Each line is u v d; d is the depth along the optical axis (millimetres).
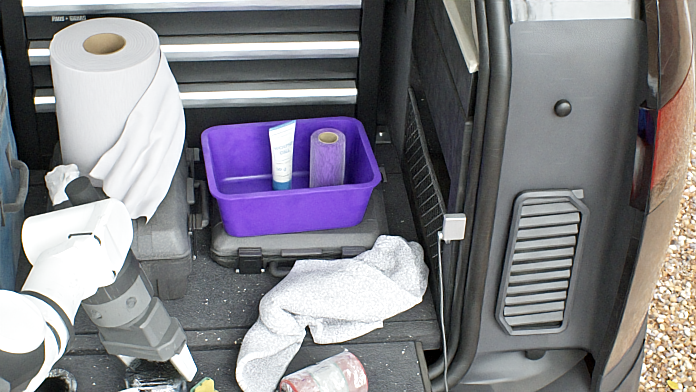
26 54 1790
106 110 1611
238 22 1803
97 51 1671
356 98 1878
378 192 1836
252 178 1828
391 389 1572
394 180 1951
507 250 1585
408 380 1587
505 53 1396
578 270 1618
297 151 1826
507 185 1539
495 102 1419
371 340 1651
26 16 1751
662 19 1421
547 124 1499
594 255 1629
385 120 2094
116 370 1572
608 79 1480
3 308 1133
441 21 1611
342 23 1826
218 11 1787
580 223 1579
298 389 1480
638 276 1549
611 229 1599
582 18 1449
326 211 1711
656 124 1431
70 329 1218
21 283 1700
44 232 1363
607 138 1524
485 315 1652
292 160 1832
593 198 1574
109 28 1671
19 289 1690
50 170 1773
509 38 1397
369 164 1732
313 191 1667
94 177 1655
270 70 1862
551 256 1603
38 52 1761
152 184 1670
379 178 1699
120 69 1583
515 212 1552
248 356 1550
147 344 1464
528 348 1691
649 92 1431
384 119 2096
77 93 1599
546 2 1439
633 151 1510
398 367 1606
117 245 1348
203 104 1851
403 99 1933
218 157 1799
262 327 1603
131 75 1596
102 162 1645
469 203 1513
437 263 1712
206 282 1725
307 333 1650
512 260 1595
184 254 1630
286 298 1586
